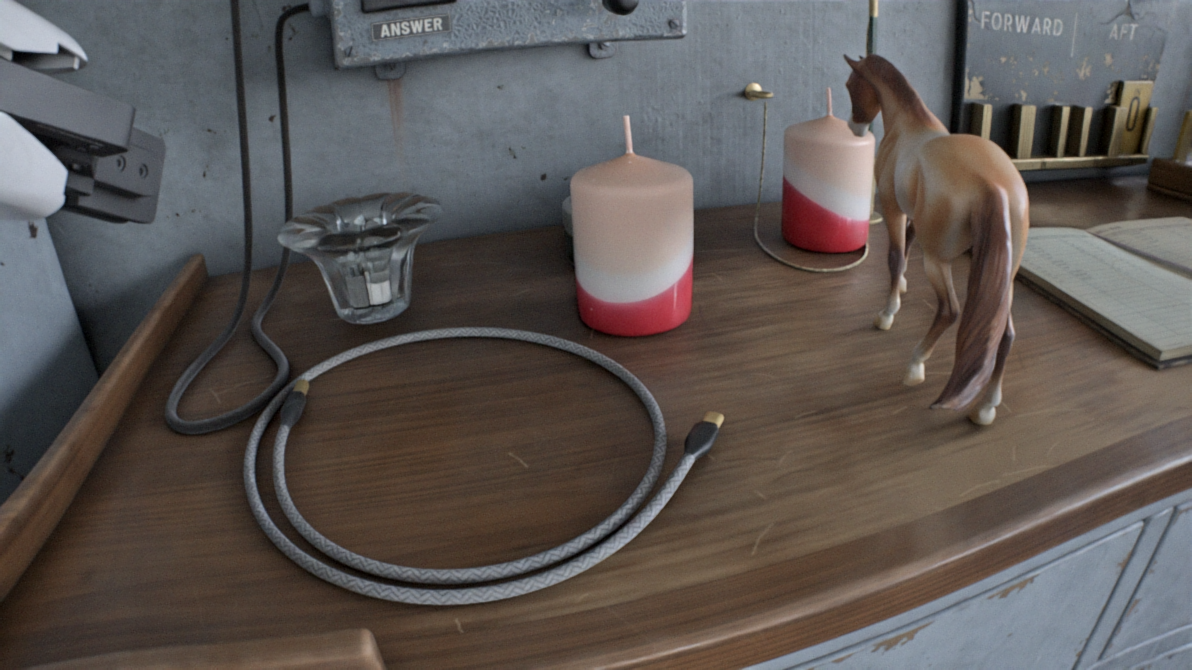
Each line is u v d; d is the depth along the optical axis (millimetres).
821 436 313
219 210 528
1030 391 332
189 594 230
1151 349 347
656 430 317
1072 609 332
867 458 296
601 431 327
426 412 347
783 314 429
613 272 392
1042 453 284
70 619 214
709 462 302
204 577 239
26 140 133
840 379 357
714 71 586
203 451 316
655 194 373
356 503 283
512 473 301
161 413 348
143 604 223
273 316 460
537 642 217
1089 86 673
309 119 520
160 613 220
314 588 238
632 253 385
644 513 265
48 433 433
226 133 505
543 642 217
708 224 588
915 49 621
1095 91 678
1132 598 356
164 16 454
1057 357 361
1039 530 250
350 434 330
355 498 286
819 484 283
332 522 272
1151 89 699
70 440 283
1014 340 383
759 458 302
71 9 432
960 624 296
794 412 332
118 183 201
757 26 578
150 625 214
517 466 305
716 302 448
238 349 417
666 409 341
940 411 323
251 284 518
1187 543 345
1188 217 598
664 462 304
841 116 632
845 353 381
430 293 482
